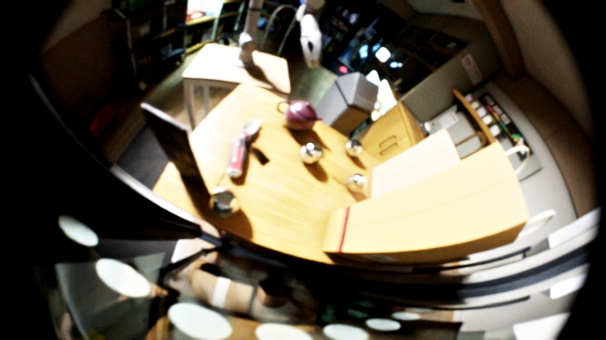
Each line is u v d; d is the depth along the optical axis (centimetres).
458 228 10.0
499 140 45.4
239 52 44.7
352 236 24.8
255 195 28.7
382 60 191.6
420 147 34.1
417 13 112.2
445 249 11.7
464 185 11.1
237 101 34.9
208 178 25.3
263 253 99.1
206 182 24.9
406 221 16.8
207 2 88.5
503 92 37.3
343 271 78.6
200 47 137.7
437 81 82.7
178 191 21.6
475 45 36.6
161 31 58.3
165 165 84.9
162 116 9.6
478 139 63.5
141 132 78.6
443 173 14.4
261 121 36.0
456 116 86.2
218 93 130.2
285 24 215.8
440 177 14.6
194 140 26.2
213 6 96.7
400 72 136.8
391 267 38.3
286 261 95.1
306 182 35.5
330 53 248.9
